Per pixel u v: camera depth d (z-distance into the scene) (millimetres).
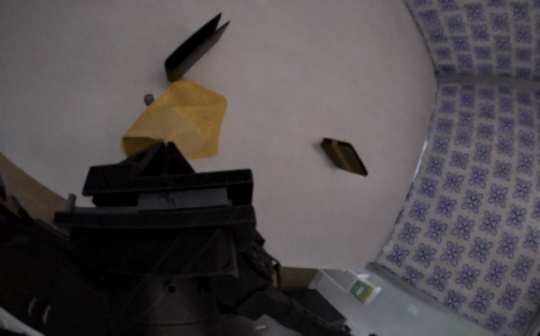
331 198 499
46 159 177
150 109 260
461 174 601
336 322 1330
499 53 363
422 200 740
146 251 57
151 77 252
